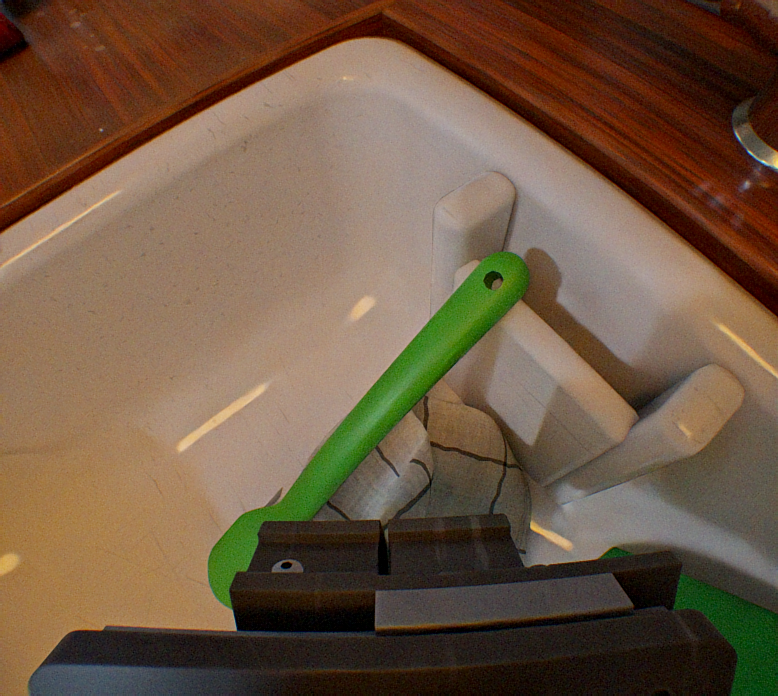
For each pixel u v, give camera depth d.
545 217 0.183
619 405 0.172
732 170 0.169
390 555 0.091
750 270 0.155
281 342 0.332
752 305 0.148
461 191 0.182
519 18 0.220
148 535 0.288
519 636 0.060
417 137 0.222
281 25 0.228
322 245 0.304
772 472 0.154
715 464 0.178
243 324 0.307
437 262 0.208
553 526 0.279
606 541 0.266
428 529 0.091
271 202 0.249
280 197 0.250
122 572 0.278
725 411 0.139
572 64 0.201
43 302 0.196
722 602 0.177
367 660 0.057
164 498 0.298
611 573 0.072
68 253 0.189
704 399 0.140
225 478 0.303
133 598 0.271
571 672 0.057
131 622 0.264
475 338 0.183
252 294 0.294
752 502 0.171
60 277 0.194
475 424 0.263
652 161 0.172
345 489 0.263
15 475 0.259
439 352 0.184
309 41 0.225
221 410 0.318
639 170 0.173
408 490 0.198
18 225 0.182
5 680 0.243
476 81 0.215
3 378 0.208
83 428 0.273
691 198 0.163
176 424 0.311
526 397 0.218
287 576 0.075
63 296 0.201
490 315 0.179
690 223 0.166
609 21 0.218
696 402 0.140
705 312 0.149
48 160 0.194
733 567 0.197
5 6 0.265
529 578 0.072
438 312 0.188
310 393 0.326
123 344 0.249
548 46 0.208
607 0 0.227
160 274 0.233
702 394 0.141
